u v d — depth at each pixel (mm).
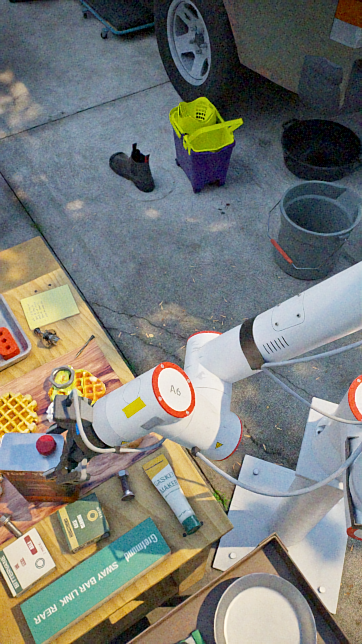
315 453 1001
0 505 985
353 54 1776
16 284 2166
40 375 1149
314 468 997
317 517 1268
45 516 973
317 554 1554
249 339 706
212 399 742
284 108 2932
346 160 2658
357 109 2012
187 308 2104
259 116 2886
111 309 2099
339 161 2653
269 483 1678
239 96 2635
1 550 917
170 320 2069
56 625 832
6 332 1183
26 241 2310
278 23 1946
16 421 1069
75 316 1247
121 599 896
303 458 1008
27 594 899
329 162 2648
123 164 2521
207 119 2327
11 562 905
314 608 786
